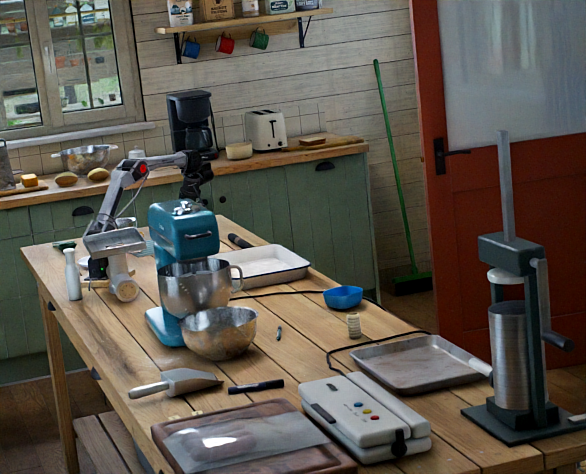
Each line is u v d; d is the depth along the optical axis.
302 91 7.042
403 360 3.161
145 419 2.949
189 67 6.823
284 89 7.008
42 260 4.715
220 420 2.798
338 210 6.598
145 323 3.742
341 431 2.619
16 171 6.522
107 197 4.302
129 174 4.321
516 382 2.623
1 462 5.291
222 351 3.273
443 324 5.510
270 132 6.582
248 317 3.404
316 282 3.992
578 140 5.481
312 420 2.831
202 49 6.828
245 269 4.244
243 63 6.911
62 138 6.620
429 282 7.092
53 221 6.153
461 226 5.457
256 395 3.030
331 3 7.006
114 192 4.298
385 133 7.236
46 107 6.661
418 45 5.253
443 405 2.837
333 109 7.116
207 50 6.838
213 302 3.462
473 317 5.549
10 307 6.160
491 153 5.409
